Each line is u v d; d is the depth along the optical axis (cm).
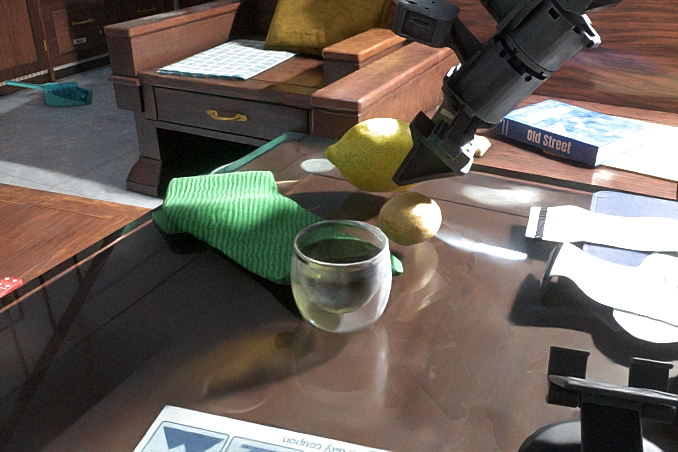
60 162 218.6
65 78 322.1
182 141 200.4
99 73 330.5
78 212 96.3
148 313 46.1
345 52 142.5
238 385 39.3
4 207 98.0
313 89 157.5
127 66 175.5
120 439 35.2
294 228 54.1
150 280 49.9
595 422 30.7
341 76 145.8
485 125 54.8
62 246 86.9
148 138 191.5
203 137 209.6
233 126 168.2
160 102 176.7
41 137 241.9
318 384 39.3
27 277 79.7
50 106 278.3
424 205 50.3
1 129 250.9
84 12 323.2
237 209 54.8
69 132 246.8
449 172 52.2
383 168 57.4
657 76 138.5
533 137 119.5
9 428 35.9
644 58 138.2
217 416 36.7
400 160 57.2
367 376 40.0
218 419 36.5
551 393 32.0
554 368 33.7
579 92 147.8
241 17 213.2
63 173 209.8
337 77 146.4
